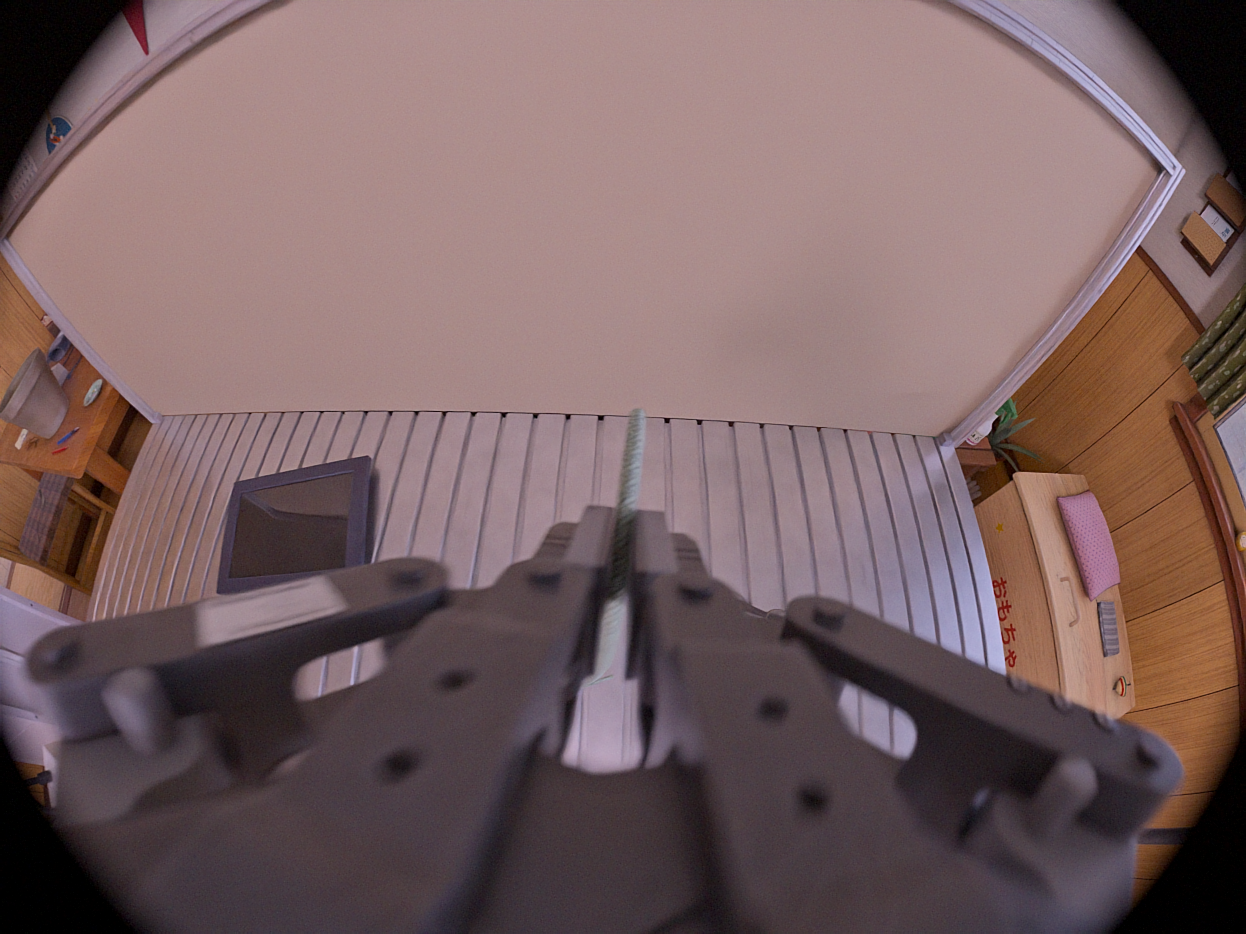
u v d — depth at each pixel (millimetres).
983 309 375
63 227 182
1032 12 283
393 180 294
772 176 294
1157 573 620
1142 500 717
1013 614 844
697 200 322
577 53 213
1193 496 506
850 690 428
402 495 536
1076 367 1007
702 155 285
